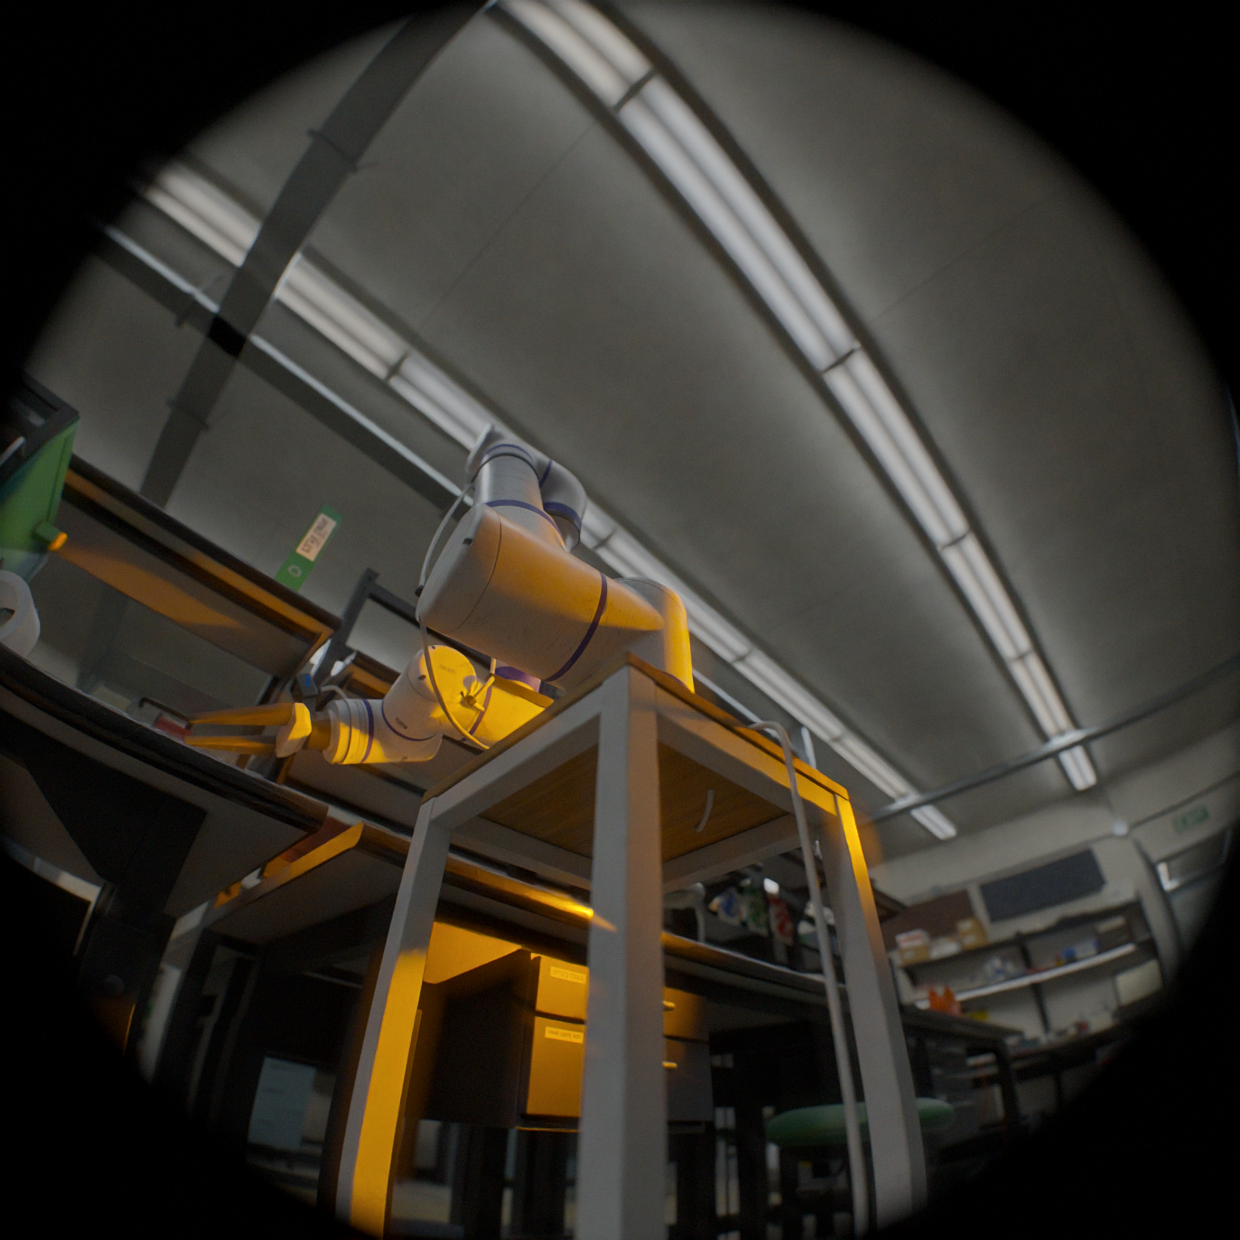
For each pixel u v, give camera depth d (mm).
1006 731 4166
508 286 2091
